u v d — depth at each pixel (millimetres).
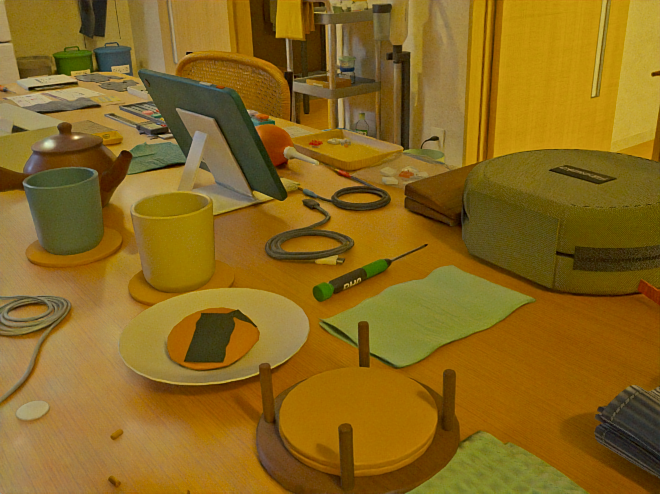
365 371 427
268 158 693
